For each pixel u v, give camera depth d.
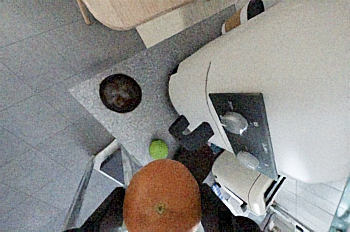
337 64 0.080
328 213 0.646
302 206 0.781
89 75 0.936
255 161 0.175
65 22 0.814
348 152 0.108
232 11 0.388
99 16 0.237
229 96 0.134
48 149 0.902
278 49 0.101
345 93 0.083
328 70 0.082
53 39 0.802
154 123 0.329
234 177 0.389
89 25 0.878
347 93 0.083
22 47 0.744
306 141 0.111
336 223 0.646
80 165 1.027
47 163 0.915
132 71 0.275
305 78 0.089
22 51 0.747
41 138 0.870
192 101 0.221
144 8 0.271
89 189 1.102
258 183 0.343
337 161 0.117
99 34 0.917
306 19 0.094
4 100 0.750
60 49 0.828
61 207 1.019
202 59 0.218
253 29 0.136
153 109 0.319
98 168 0.968
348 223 0.585
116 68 0.258
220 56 0.158
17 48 0.735
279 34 0.104
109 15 0.243
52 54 0.814
